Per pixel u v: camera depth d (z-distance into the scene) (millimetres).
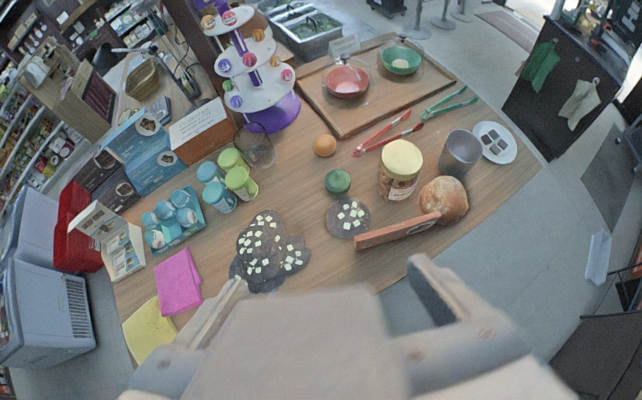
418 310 1171
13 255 944
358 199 513
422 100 583
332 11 908
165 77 971
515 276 1104
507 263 1145
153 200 621
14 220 986
